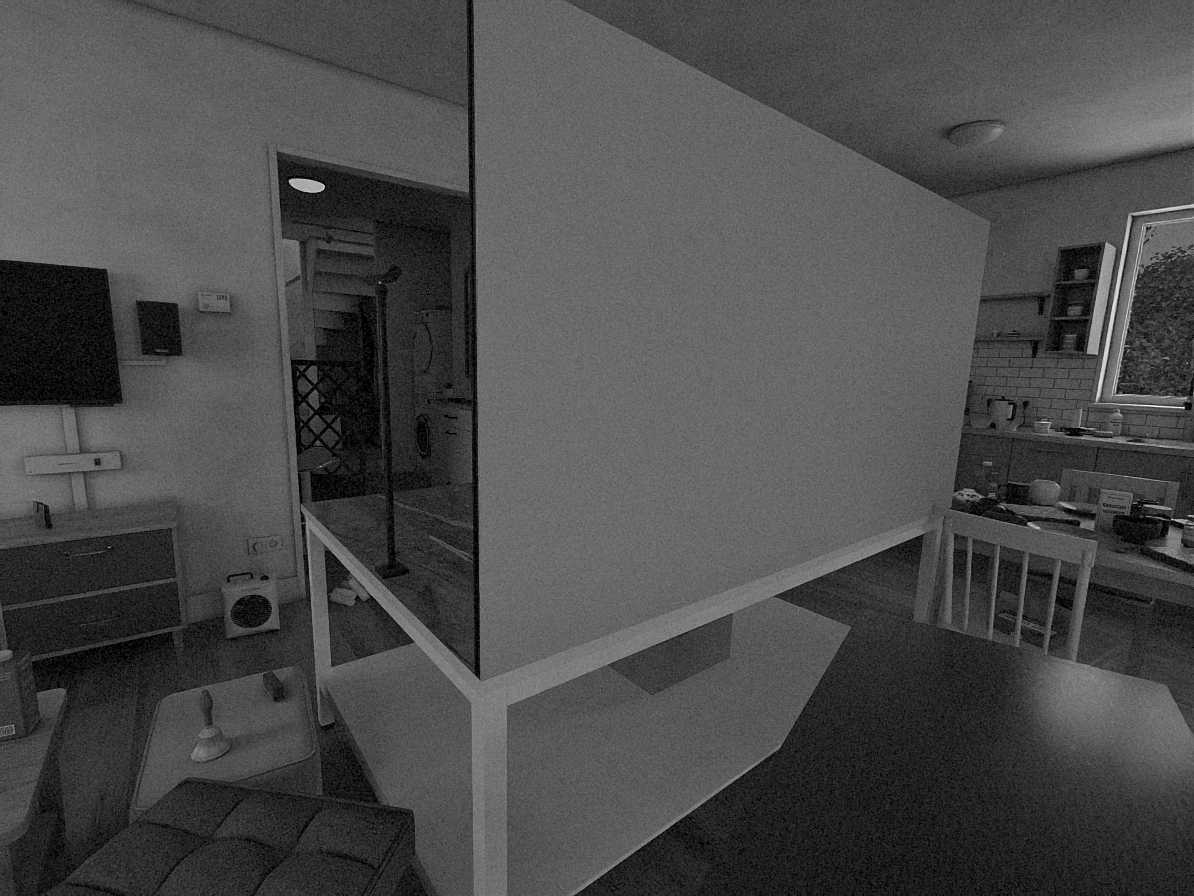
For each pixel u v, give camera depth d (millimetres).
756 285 1135
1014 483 2443
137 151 2368
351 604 2960
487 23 713
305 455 3899
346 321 7964
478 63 714
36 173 2202
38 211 2220
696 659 1955
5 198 2162
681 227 980
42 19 2150
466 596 1166
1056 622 1910
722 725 1691
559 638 944
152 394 2520
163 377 2534
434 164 3108
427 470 6158
